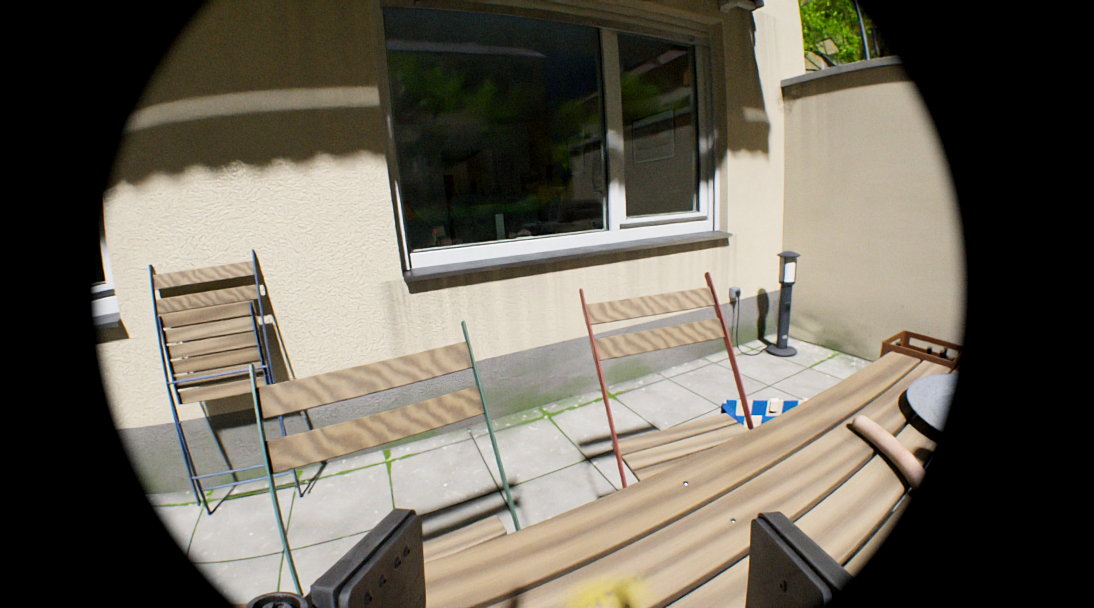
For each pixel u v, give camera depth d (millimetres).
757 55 2256
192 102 1222
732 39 2153
